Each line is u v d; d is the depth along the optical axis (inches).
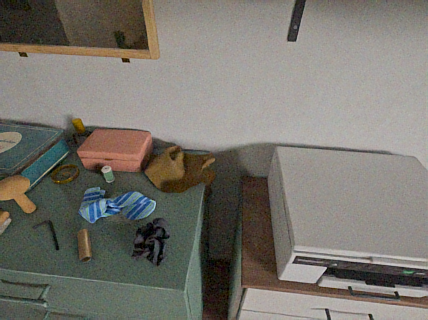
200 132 28.03
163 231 18.84
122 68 23.65
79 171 25.69
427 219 19.12
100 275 17.20
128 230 20.19
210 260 49.72
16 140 24.88
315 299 21.69
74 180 24.69
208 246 43.27
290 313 25.05
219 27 20.28
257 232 24.72
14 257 18.09
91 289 19.02
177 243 19.35
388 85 22.14
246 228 25.07
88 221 20.79
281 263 19.91
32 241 19.16
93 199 22.20
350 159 25.00
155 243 17.61
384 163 24.62
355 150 27.52
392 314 22.25
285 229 19.51
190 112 26.31
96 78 24.67
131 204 21.59
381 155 25.69
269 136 27.42
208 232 39.90
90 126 29.12
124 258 18.25
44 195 22.99
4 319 31.58
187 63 22.65
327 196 20.80
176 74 23.50
